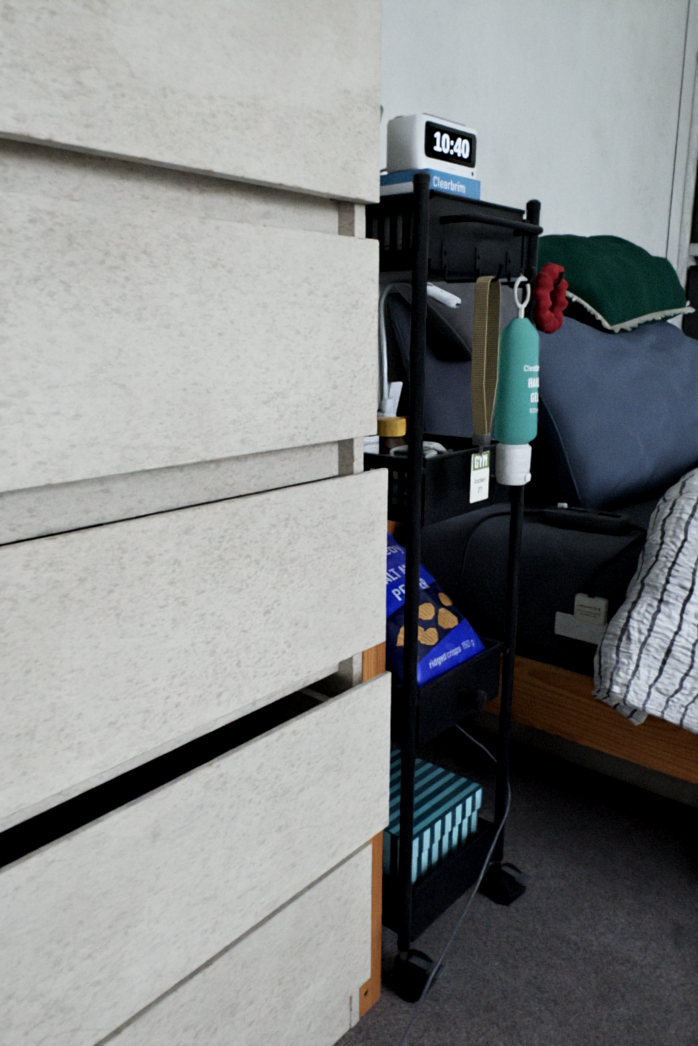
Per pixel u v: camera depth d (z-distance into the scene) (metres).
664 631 0.999
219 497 0.672
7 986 0.523
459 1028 0.931
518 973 1.010
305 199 0.693
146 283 0.544
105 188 0.549
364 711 0.781
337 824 0.777
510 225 0.828
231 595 0.631
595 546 1.159
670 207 2.320
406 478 0.887
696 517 1.029
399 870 0.945
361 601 0.762
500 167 1.617
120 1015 0.602
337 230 0.729
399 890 0.951
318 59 0.630
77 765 0.547
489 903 1.133
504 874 1.127
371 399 0.748
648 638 1.006
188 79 0.544
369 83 0.679
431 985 0.968
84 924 0.563
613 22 1.884
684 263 2.428
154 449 0.571
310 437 0.692
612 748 1.139
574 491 1.284
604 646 1.031
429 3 1.370
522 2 1.583
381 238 0.832
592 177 1.927
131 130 0.517
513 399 0.840
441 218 0.798
